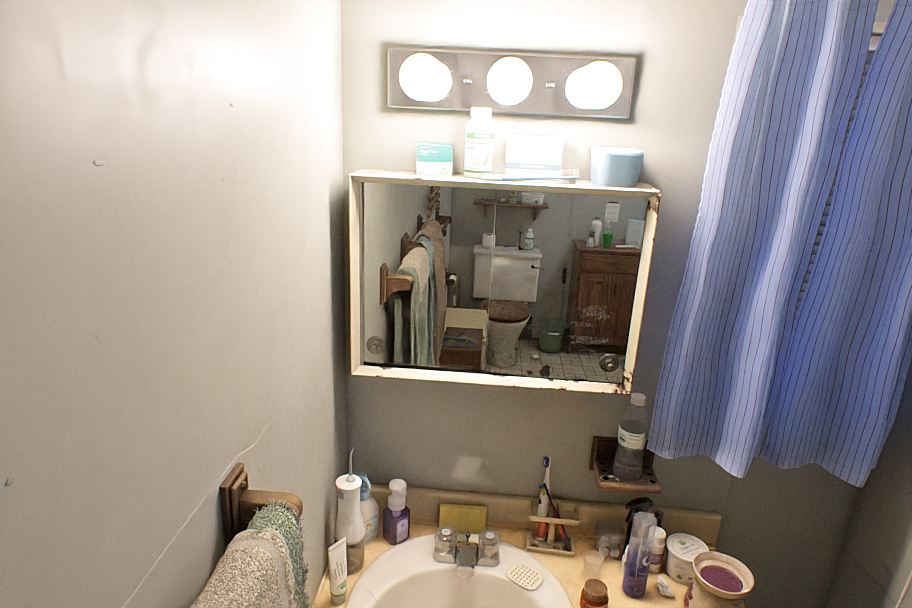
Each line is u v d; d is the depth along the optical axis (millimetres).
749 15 1037
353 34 1192
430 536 1457
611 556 1437
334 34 1146
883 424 1205
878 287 1186
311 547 1220
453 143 1244
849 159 1109
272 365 924
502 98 1065
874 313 1196
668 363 1274
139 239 553
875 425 1207
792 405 1255
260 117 815
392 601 1316
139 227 551
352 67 1211
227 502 766
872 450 1223
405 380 1424
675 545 1376
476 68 1158
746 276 1205
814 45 1035
